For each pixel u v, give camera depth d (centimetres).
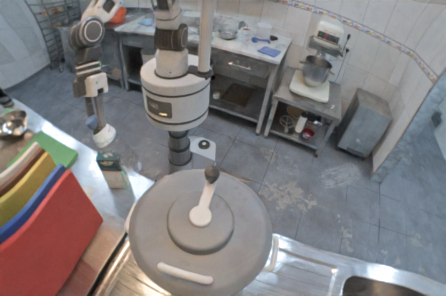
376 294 76.7
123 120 239.4
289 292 65.9
